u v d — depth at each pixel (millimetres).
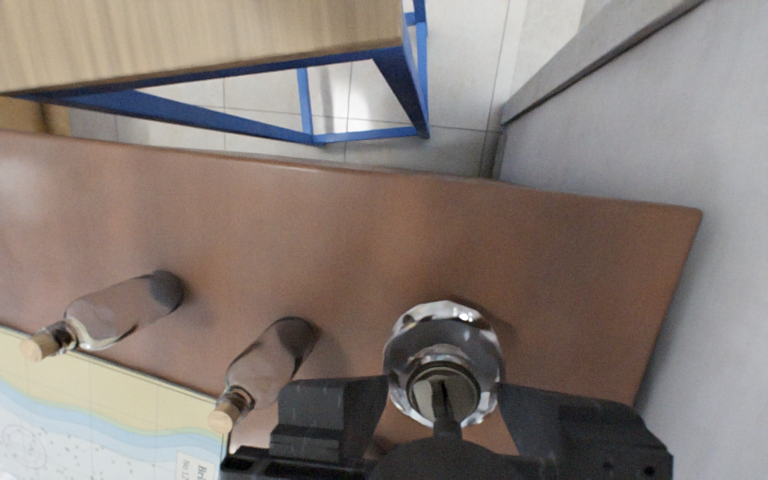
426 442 104
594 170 389
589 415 119
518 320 242
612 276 224
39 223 294
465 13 968
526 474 111
